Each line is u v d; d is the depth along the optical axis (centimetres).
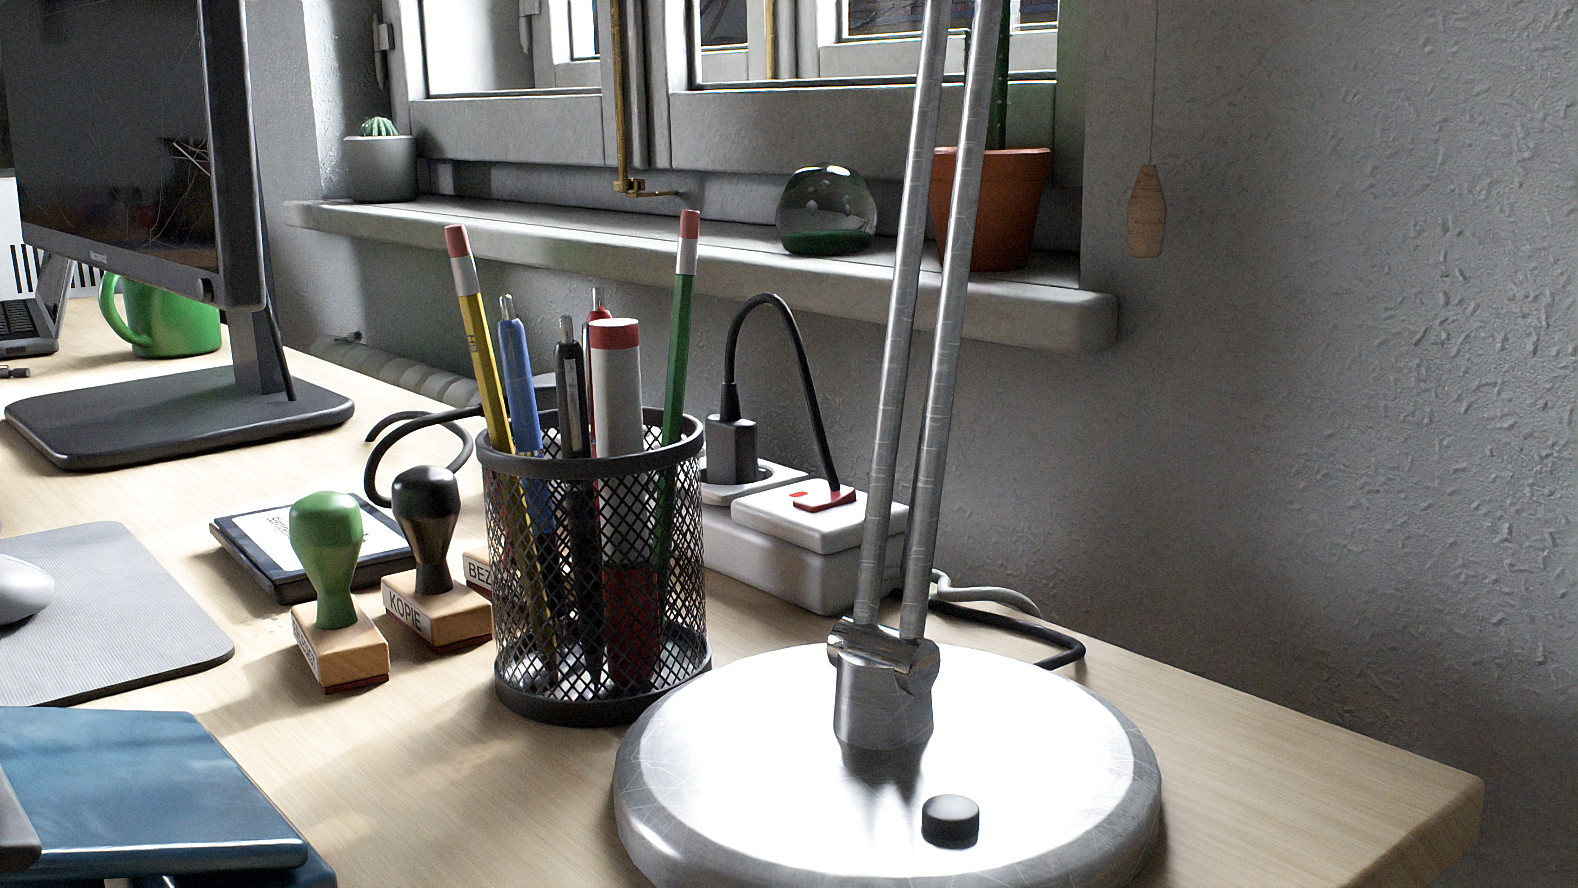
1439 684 59.8
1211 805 40.2
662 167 113.1
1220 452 66.6
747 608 56.6
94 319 139.8
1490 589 57.3
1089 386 72.2
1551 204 52.6
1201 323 66.1
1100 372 71.5
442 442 85.6
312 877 32.2
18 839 27.9
